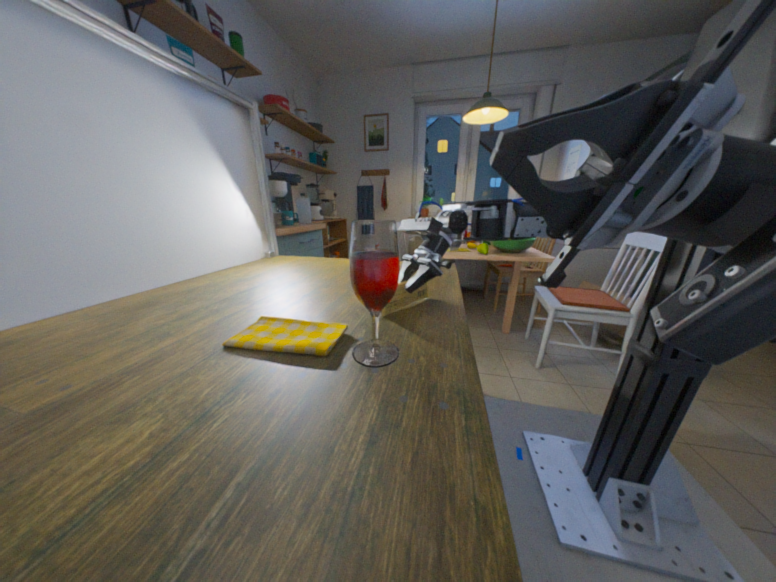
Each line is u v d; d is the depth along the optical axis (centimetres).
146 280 65.8
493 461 21.1
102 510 17.6
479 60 238.3
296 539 16.1
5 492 18.7
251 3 177.1
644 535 39.6
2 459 21.2
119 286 60.2
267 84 201.2
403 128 274.3
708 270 12.2
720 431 112.5
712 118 12.0
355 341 40.4
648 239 135.7
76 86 50.8
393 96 266.6
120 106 58.0
